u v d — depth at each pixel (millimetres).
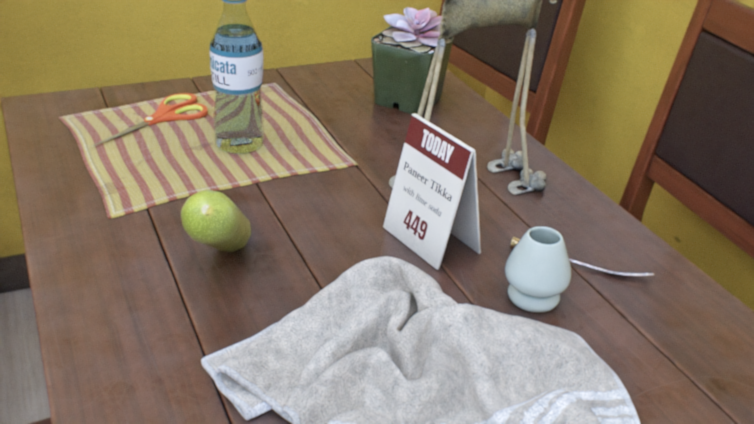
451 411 718
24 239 920
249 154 1110
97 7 1804
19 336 1918
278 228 964
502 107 2267
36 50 1798
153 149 1107
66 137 1123
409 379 723
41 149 1092
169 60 1925
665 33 1668
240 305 842
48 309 821
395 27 1277
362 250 936
